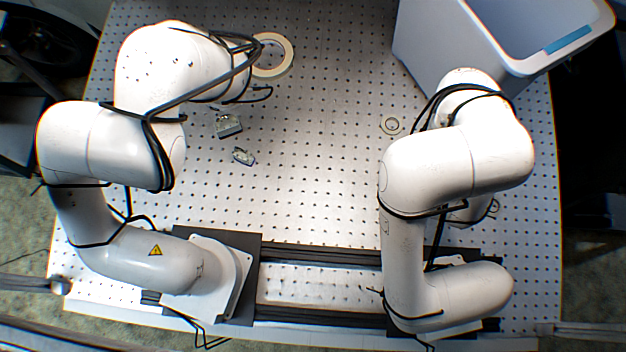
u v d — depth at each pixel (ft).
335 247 2.704
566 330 2.423
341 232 2.828
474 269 1.771
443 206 1.743
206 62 1.507
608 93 3.405
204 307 2.356
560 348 5.300
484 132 1.422
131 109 1.266
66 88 6.390
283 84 3.105
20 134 5.686
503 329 2.646
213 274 2.170
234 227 2.841
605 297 5.463
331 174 2.930
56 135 1.313
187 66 1.336
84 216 1.636
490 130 1.425
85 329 5.429
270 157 2.964
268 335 2.670
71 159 1.332
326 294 2.726
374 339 2.658
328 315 2.596
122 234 1.802
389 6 3.283
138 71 1.248
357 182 2.914
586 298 5.472
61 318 5.461
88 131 1.307
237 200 2.888
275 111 3.051
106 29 3.265
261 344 5.403
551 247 2.782
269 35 3.144
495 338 2.641
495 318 2.572
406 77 3.116
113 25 3.273
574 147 5.477
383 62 3.149
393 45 3.081
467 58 2.253
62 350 0.589
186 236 2.707
